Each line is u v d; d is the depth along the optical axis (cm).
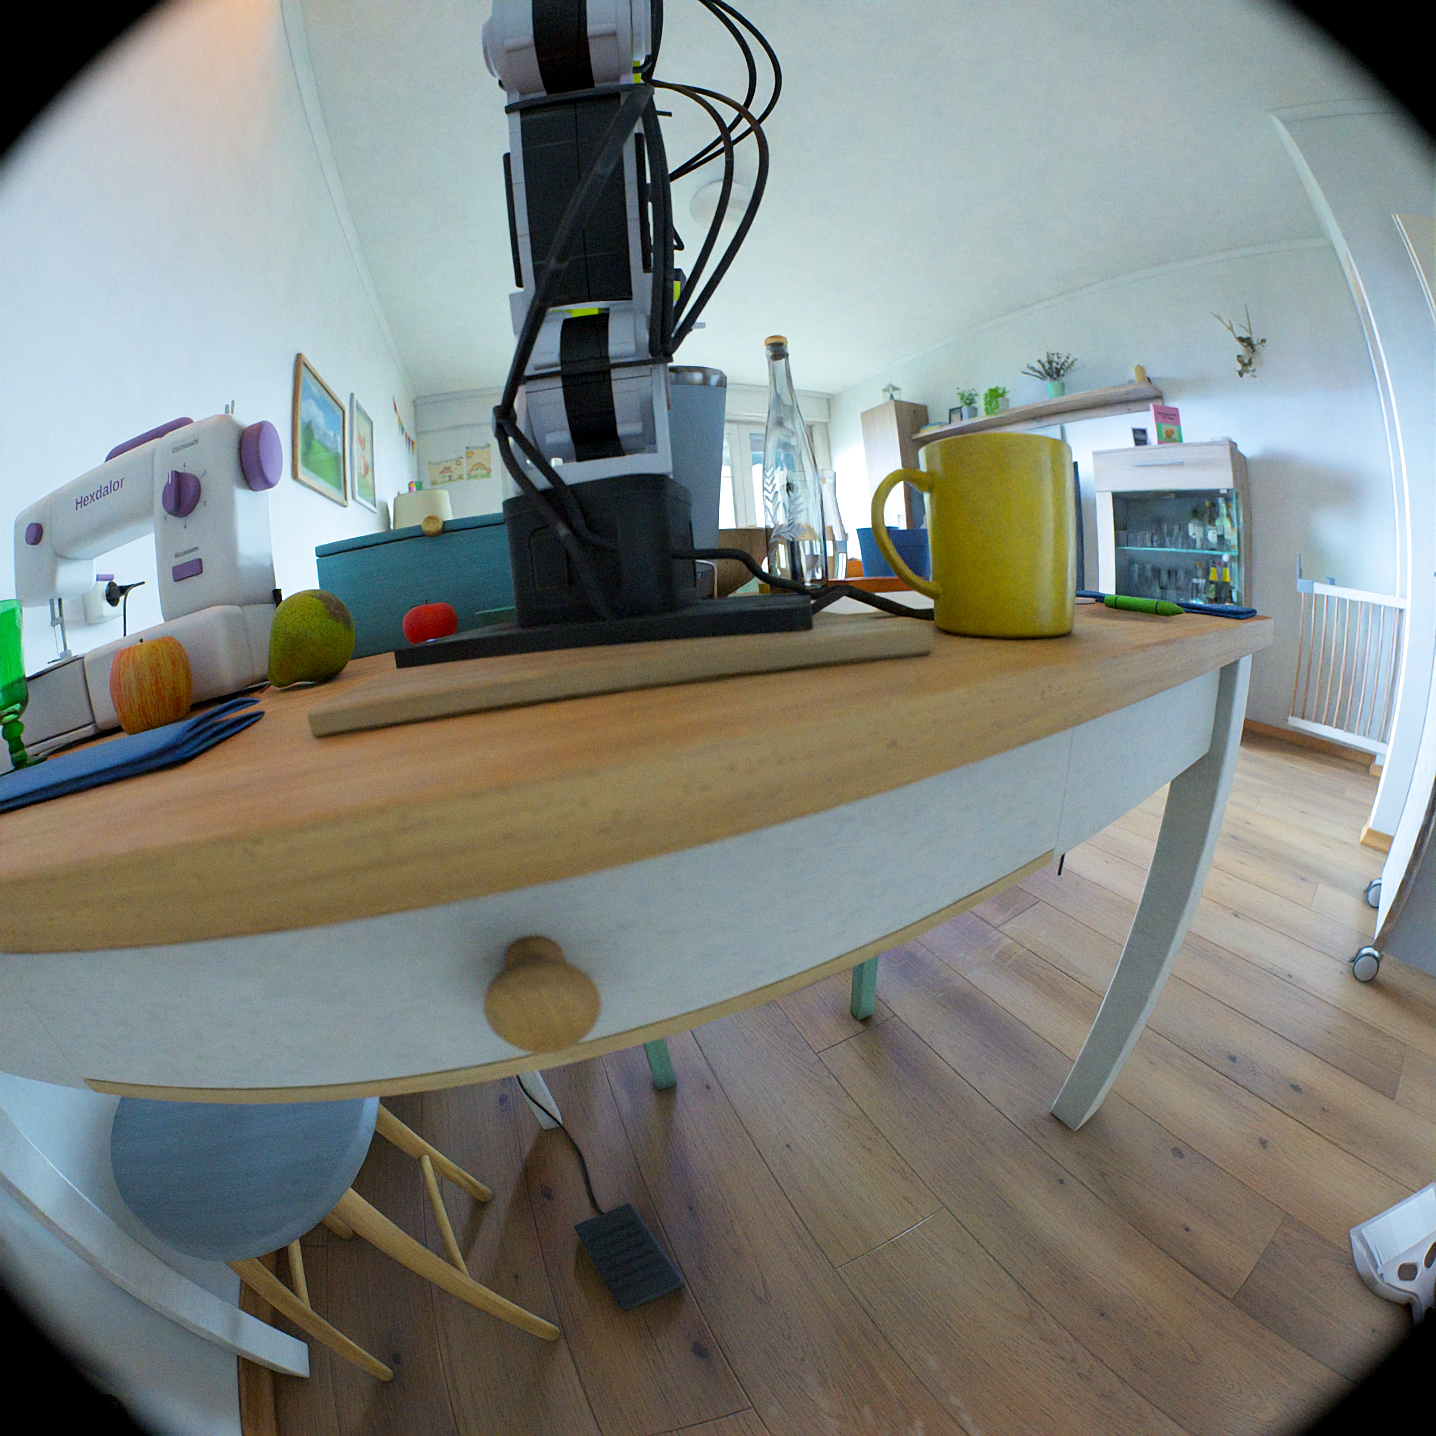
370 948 13.2
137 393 37.8
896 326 295.8
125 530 27.3
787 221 176.3
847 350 344.9
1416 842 38.2
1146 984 44.5
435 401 335.2
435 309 207.1
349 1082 13.6
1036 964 90.7
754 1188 55.5
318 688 30.5
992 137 96.6
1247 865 98.3
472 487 373.0
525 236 18.1
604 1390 24.6
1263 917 78.6
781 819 13.2
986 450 19.9
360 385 179.3
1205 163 59.2
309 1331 15.2
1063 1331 23.3
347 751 13.4
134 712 21.6
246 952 11.4
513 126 13.1
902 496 365.0
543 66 10.0
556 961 13.4
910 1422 17.6
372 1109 27.8
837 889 19.7
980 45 50.4
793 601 23.8
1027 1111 59.1
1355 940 56.2
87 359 22.6
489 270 185.2
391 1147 57.0
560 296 21.0
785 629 20.6
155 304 33.2
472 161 103.6
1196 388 165.6
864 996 84.5
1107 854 122.5
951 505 22.2
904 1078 71.6
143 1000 9.5
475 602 58.2
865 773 13.9
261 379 84.2
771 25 56.4
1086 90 53.8
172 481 25.5
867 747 13.8
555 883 15.2
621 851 11.7
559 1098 72.3
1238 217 78.0
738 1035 86.1
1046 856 26.2
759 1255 44.8
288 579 115.3
